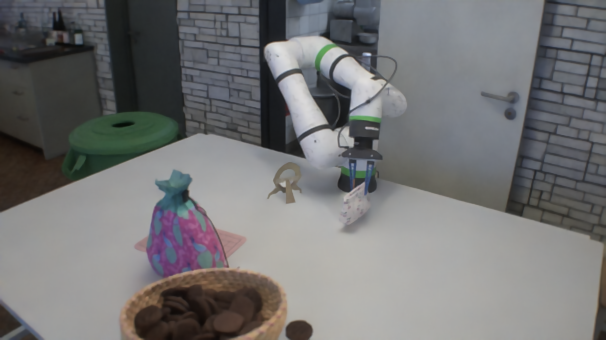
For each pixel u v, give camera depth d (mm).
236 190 1821
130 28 3959
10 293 1208
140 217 1616
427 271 1353
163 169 1994
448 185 2430
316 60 1794
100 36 3902
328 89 3992
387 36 2405
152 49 3888
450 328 1134
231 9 3027
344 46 3953
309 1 3507
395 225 1594
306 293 1259
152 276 1311
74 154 2375
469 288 1279
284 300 998
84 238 1481
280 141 3419
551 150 2220
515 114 2068
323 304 1218
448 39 2184
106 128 2383
